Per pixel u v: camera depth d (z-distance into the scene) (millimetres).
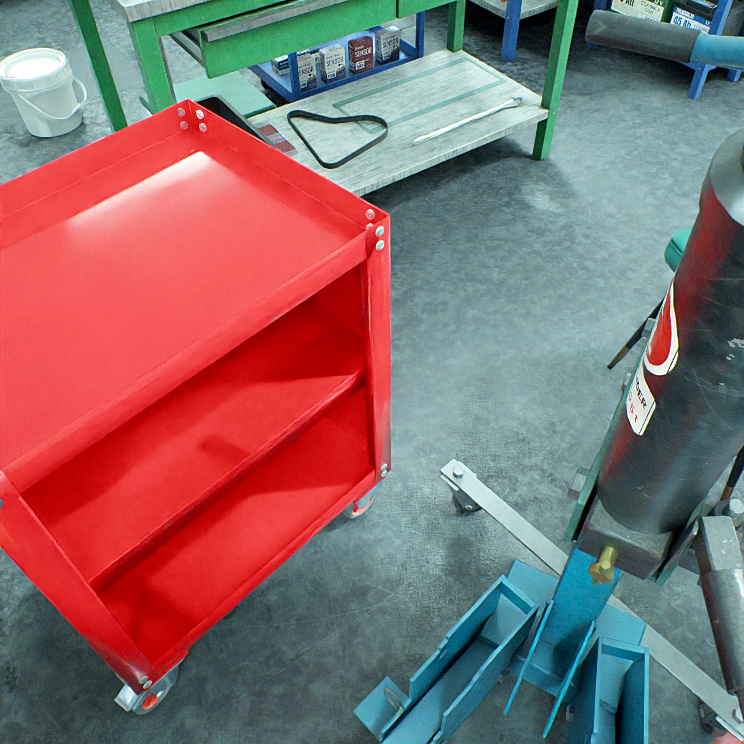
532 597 1328
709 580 489
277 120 2443
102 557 1039
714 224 313
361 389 1442
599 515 593
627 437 497
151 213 1144
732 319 339
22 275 1052
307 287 991
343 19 1776
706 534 505
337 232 1102
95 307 1003
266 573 1386
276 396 1231
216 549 1443
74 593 972
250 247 1083
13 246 1097
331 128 2402
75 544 1054
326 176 2218
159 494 1107
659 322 406
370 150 2308
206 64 1648
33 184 1153
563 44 2279
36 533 855
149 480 1124
